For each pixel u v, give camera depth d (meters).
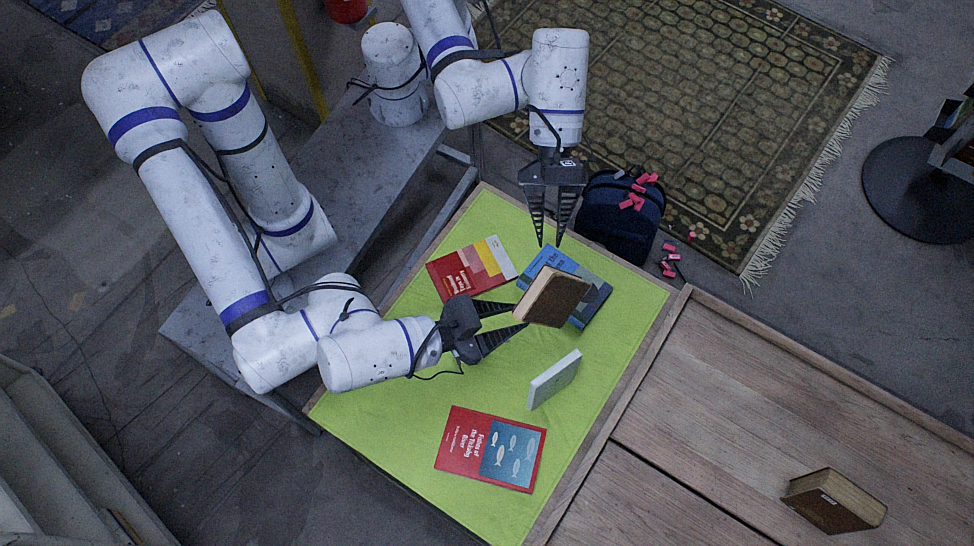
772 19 3.272
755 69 3.140
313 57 2.553
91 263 2.700
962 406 2.483
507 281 1.762
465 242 1.825
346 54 2.724
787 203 2.836
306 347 1.156
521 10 3.284
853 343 2.583
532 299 1.248
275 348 1.143
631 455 1.436
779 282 2.688
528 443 1.579
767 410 1.515
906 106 3.061
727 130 2.993
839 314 2.632
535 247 1.820
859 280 2.694
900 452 1.519
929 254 2.746
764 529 1.358
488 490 1.555
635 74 3.122
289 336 1.152
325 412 1.628
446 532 2.287
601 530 1.439
